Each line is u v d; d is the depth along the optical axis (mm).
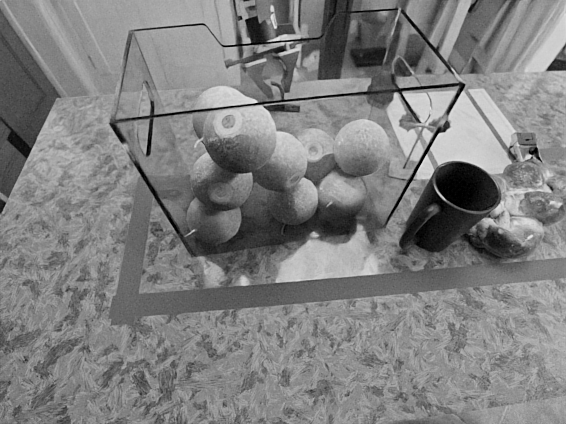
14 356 376
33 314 404
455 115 627
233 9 1929
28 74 1456
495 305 415
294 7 1890
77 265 443
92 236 469
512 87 684
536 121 622
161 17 1553
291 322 402
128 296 419
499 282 432
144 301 415
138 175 536
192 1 1507
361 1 2018
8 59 1343
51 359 375
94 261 447
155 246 461
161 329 396
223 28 1623
